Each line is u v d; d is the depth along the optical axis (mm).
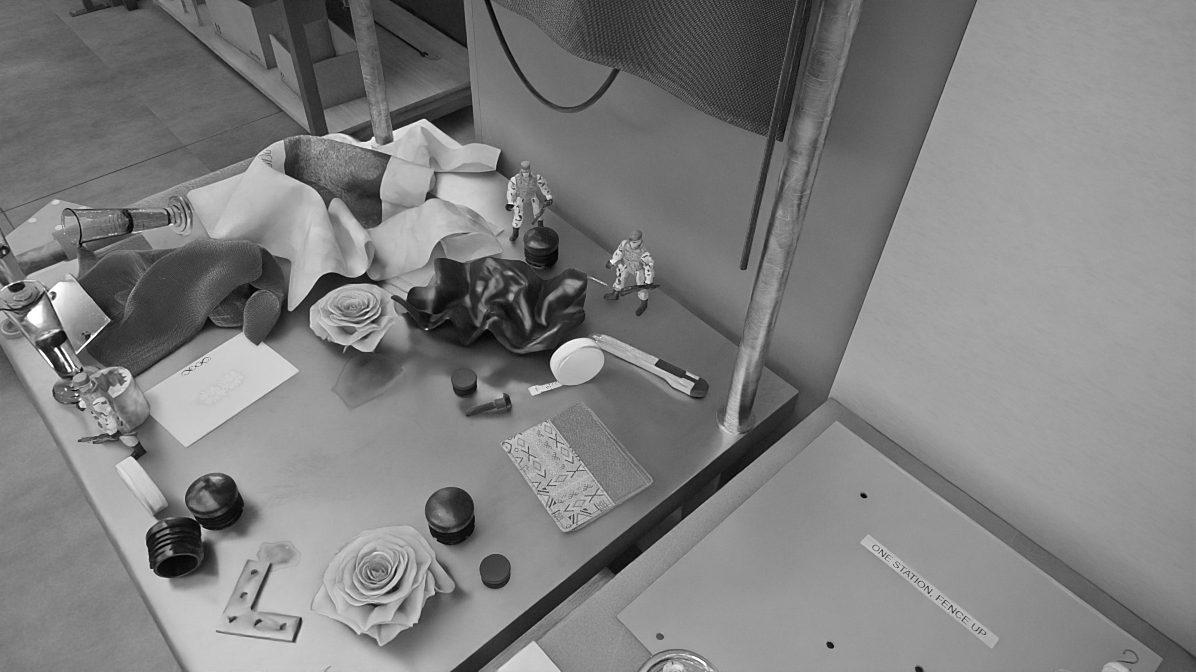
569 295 854
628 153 877
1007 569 660
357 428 758
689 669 522
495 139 1073
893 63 595
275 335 838
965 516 693
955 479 731
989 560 666
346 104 2552
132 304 819
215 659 607
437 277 854
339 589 598
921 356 693
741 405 745
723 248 834
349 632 624
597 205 968
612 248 987
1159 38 455
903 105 605
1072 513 653
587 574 688
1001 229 582
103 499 699
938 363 683
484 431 760
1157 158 485
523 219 982
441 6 2946
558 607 995
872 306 707
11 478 1761
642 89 811
